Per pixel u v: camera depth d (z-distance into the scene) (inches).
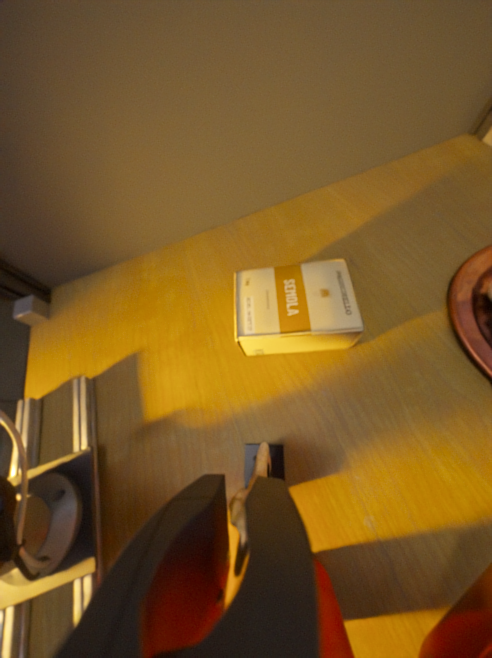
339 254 16.03
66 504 10.44
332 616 6.78
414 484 10.29
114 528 11.15
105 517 11.39
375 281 14.78
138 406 13.50
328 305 11.26
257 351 12.99
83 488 11.12
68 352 15.73
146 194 14.86
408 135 17.72
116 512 11.42
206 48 10.45
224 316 15.23
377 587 9.13
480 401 11.26
